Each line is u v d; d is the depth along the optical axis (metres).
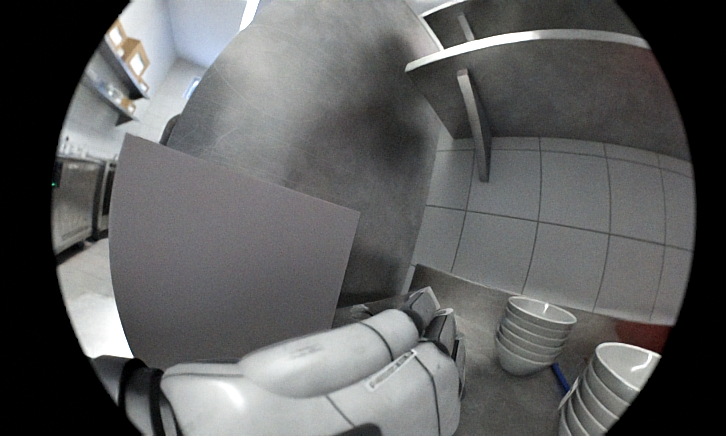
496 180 0.404
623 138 0.125
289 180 0.242
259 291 0.069
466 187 0.462
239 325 0.060
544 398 0.077
